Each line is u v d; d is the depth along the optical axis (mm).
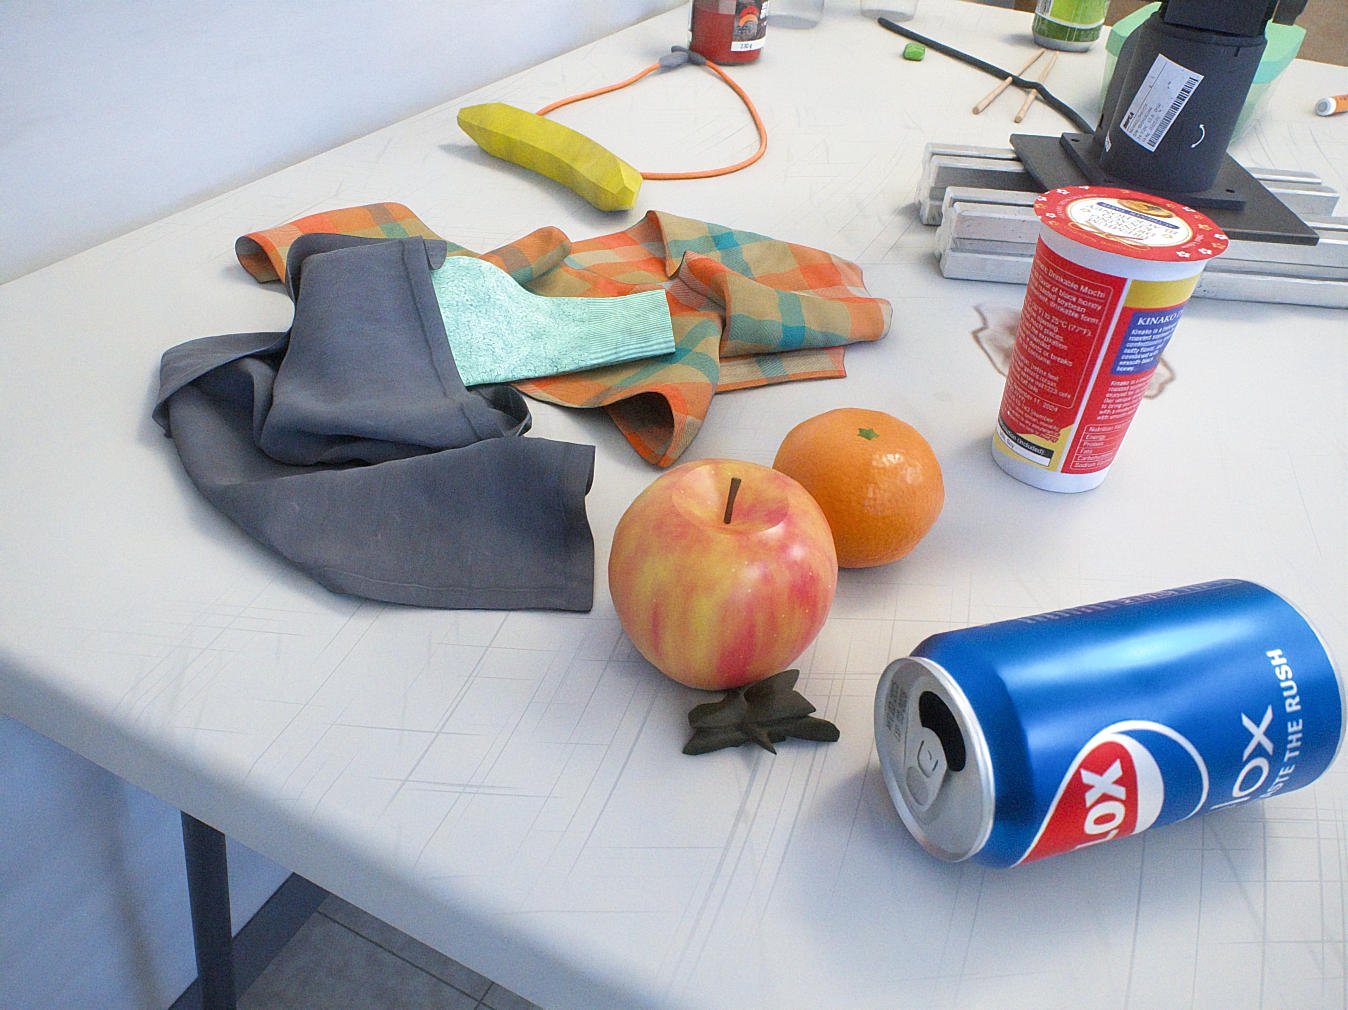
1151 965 282
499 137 702
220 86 655
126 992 854
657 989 270
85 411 452
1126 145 606
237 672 342
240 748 318
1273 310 609
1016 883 299
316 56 717
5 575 370
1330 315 609
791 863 299
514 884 289
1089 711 271
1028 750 264
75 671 338
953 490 448
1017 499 446
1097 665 279
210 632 355
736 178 719
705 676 326
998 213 591
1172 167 596
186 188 656
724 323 526
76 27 560
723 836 305
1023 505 443
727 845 303
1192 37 562
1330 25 1484
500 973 296
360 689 340
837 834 308
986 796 265
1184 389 529
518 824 304
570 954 276
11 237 565
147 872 830
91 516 398
